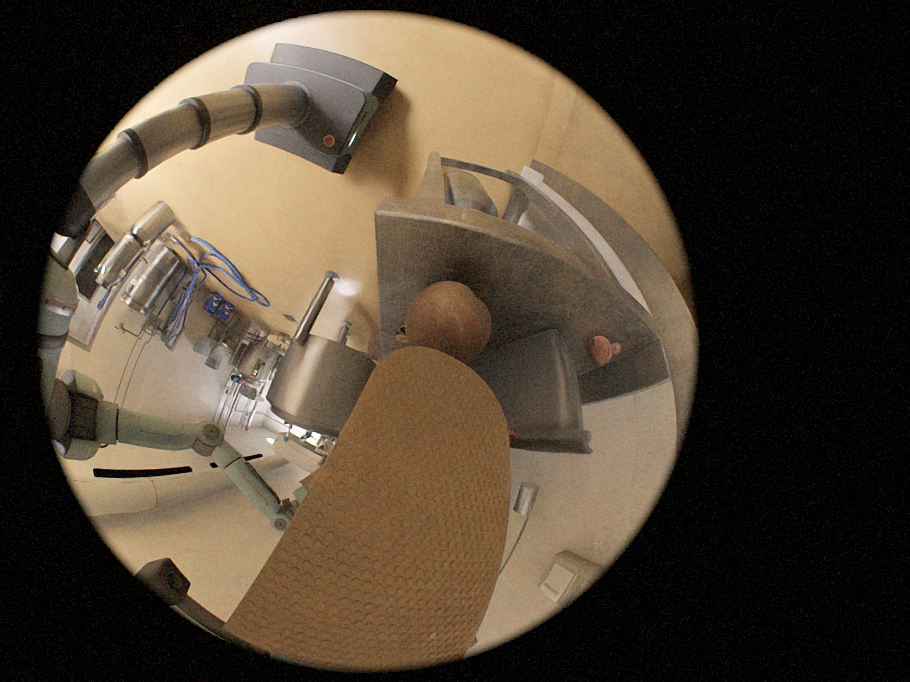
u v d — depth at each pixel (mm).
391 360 92
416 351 103
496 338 199
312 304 1323
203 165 551
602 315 84
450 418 75
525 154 302
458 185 406
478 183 437
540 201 251
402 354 98
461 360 136
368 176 662
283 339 4083
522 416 131
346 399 1170
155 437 212
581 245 156
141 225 642
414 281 164
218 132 141
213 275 2039
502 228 94
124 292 1125
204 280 2367
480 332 113
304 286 1795
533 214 399
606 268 111
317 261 1378
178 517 649
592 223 156
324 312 2244
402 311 218
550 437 89
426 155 496
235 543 822
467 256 117
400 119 372
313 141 392
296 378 1119
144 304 1334
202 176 633
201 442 325
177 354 2392
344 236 1074
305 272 1561
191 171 566
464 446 66
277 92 148
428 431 68
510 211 439
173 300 2120
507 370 177
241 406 4434
